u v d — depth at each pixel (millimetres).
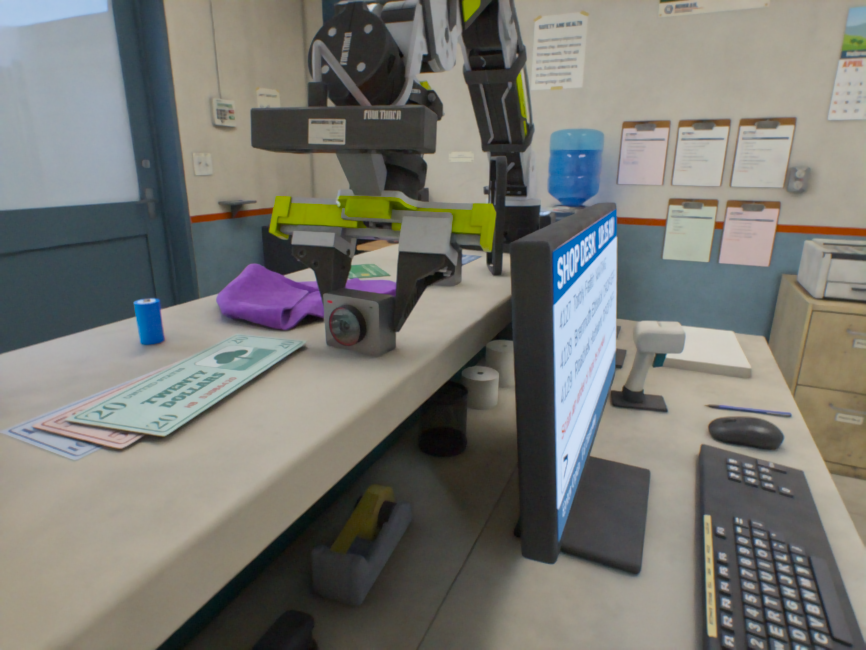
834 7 2221
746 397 1046
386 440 842
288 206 436
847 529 668
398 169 404
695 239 2662
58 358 388
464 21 475
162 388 327
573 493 541
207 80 2704
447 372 431
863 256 1953
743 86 2424
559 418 460
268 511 243
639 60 2576
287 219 436
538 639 512
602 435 896
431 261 388
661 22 2498
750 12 2345
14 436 277
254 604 551
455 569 599
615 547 615
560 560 614
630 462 816
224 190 2892
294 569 599
